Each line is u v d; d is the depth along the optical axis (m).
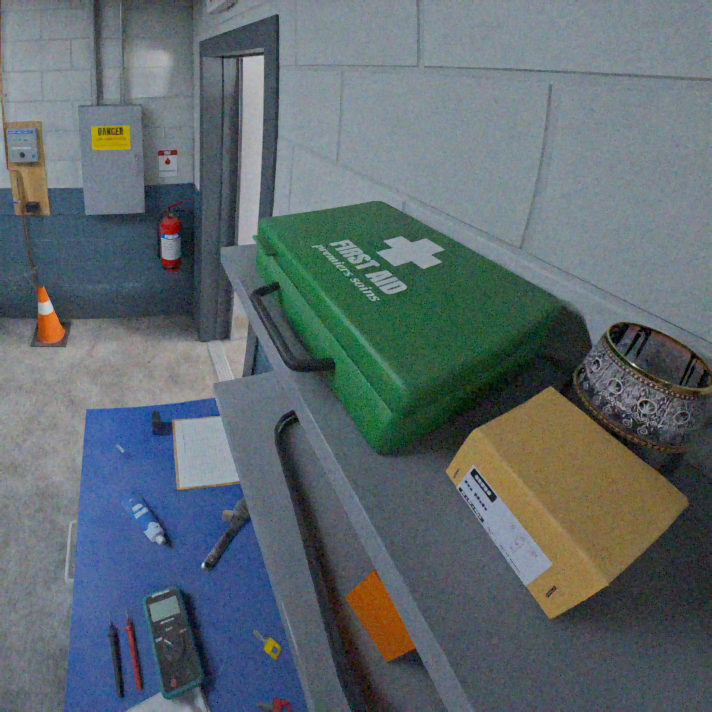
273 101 0.931
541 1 0.226
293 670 0.191
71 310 2.295
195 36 2.097
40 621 0.478
